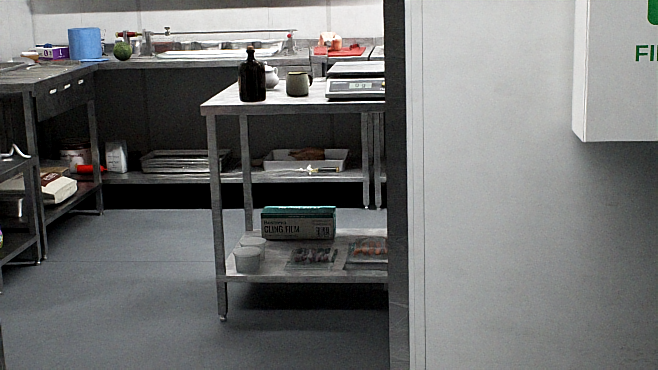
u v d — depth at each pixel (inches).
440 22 79.37
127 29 239.01
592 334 84.22
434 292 84.80
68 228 210.83
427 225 83.46
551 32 78.65
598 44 72.22
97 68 214.29
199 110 241.91
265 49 225.66
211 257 186.36
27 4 238.08
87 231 207.90
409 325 85.75
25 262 187.04
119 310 158.94
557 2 78.06
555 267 83.17
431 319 85.41
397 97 81.11
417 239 83.84
